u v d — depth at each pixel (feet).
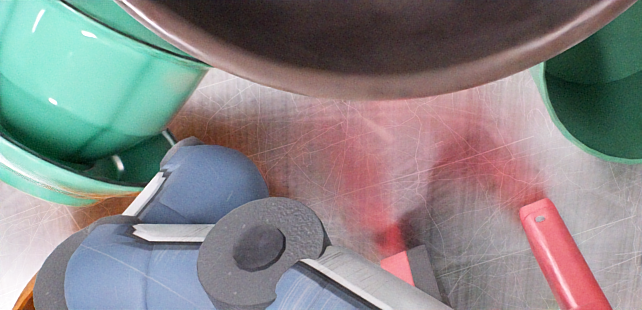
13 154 1.084
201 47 0.741
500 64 0.769
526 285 1.587
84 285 0.464
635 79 1.429
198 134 1.430
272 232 0.442
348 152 1.463
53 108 1.110
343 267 0.424
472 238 1.542
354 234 1.521
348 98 0.770
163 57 1.094
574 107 1.366
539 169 1.503
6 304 1.517
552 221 1.464
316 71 0.763
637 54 1.428
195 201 0.525
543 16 0.785
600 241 1.566
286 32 0.806
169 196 0.526
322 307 0.410
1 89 1.140
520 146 1.484
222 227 0.454
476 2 0.836
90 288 0.462
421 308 0.402
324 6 0.841
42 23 1.080
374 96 0.770
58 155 1.175
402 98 0.775
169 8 0.734
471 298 1.588
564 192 1.523
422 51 0.799
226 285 0.433
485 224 1.534
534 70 1.255
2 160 1.113
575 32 0.763
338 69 0.771
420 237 1.533
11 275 1.497
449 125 1.459
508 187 1.511
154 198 0.529
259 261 0.434
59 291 0.505
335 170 1.473
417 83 0.769
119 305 0.457
